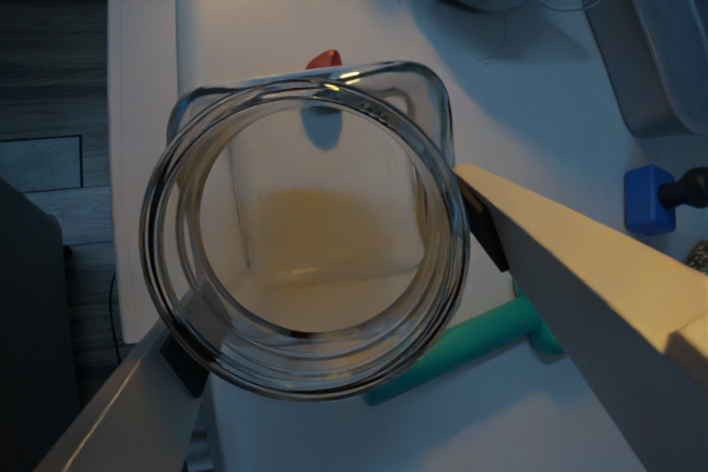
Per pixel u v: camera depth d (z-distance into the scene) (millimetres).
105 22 1055
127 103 251
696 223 400
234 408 235
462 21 327
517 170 323
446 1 325
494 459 283
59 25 1013
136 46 256
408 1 312
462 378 283
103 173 1012
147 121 253
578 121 355
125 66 253
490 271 301
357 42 292
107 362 960
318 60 255
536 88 343
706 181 295
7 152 942
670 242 379
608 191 356
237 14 265
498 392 291
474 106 317
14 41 971
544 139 337
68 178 986
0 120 941
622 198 361
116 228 240
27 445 508
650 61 333
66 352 761
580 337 60
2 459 436
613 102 377
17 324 537
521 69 341
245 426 234
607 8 357
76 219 978
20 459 481
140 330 237
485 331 267
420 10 314
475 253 299
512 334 274
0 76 951
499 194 87
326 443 248
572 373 316
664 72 319
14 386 498
